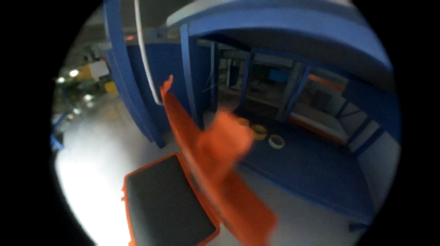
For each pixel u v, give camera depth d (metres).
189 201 0.314
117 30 0.169
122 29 0.182
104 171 0.391
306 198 0.283
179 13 0.147
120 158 0.507
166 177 0.379
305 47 0.259
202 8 0.121
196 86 0.332
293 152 0.485
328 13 0.054
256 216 0.067
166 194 0.319
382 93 0.110
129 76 0.308
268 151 0.488
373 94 0.150
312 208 0.351
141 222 0.207
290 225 0.305
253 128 0.567
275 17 0.102
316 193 0.290
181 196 0.325
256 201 0.079
